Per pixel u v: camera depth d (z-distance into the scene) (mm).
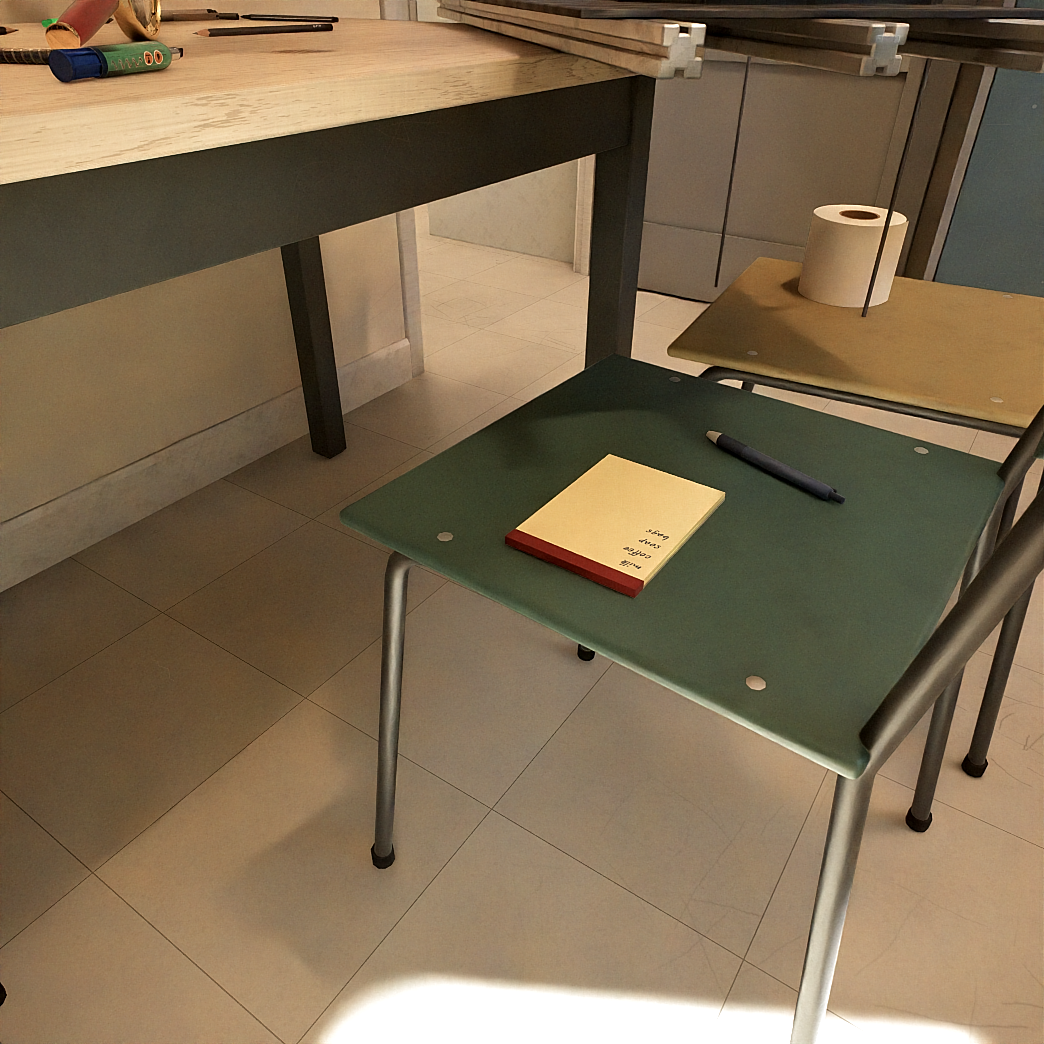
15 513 1235
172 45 719
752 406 765
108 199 470
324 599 1235
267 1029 732
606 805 932
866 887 851
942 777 969
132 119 422
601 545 564
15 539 1234
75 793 940
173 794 940
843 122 1963
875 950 796
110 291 489
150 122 430
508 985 765
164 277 516
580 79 749
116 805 927
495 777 964
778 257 2186
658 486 630
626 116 929
